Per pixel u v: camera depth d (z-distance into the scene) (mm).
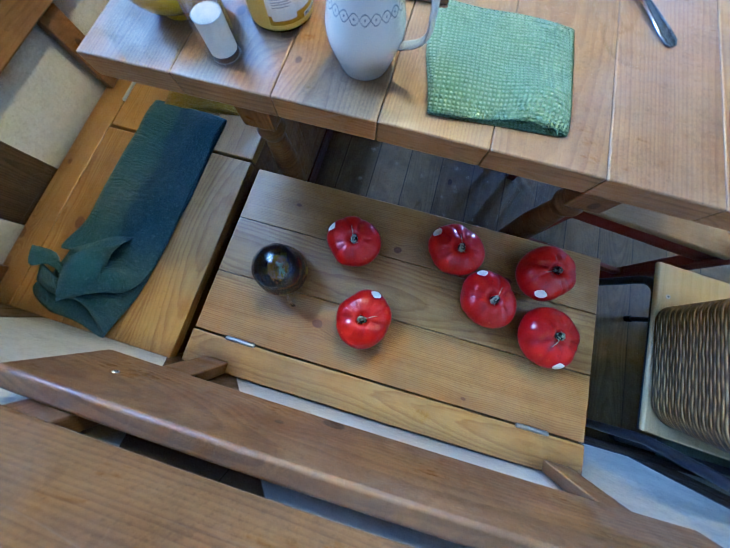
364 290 467
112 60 282
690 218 267
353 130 285
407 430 476
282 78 274
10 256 530
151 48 283
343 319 444
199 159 573
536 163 256
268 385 479
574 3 299
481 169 1086
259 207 554
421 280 521
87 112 603
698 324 434
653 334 507
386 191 1064
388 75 275
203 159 574
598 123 263
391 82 274
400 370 485
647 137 260
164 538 125
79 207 554
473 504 227
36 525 114
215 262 569
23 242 537
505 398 474
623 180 250
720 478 368
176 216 545
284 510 163
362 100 269
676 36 289
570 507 268
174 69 277
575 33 289
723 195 247
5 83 469
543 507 254
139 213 545
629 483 523
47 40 506
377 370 485
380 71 263
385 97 271
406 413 469
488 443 459
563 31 281
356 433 301
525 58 271
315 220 548
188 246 535
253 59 280
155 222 541
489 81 265
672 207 260
